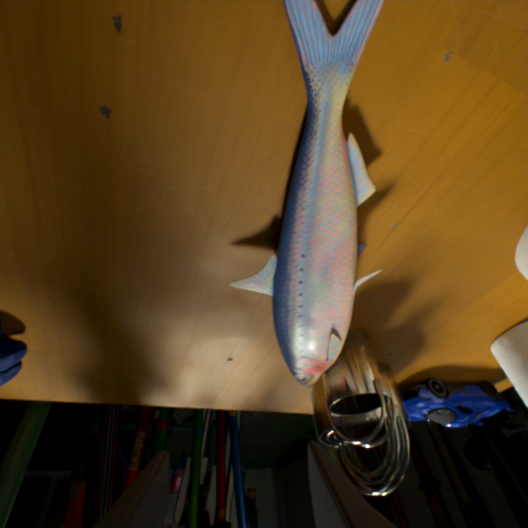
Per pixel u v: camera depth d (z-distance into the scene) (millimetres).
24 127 123
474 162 153
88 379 278
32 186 142
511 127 142
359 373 232
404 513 2145
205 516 467
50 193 145
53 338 228
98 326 223
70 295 196
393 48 115
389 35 112
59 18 101
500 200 172
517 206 176
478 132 142
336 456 315
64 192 145
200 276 195
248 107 126
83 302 202
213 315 225
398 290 224
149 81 116
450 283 223
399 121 135
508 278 225
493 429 1418
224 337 248
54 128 125
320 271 163
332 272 163
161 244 173
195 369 283
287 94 123
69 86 115
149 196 151
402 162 150
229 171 145
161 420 443
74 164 136
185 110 124
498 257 207
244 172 146
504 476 1393
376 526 61
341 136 128
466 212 176
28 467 2995
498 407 348
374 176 154
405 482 2257
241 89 121
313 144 128
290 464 3838
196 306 216
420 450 2010
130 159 137
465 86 127
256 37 109
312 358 210
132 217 159
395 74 122
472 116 137
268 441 3097
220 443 525
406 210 171
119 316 216
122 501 71
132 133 129
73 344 236
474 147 147
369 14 105
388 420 266
